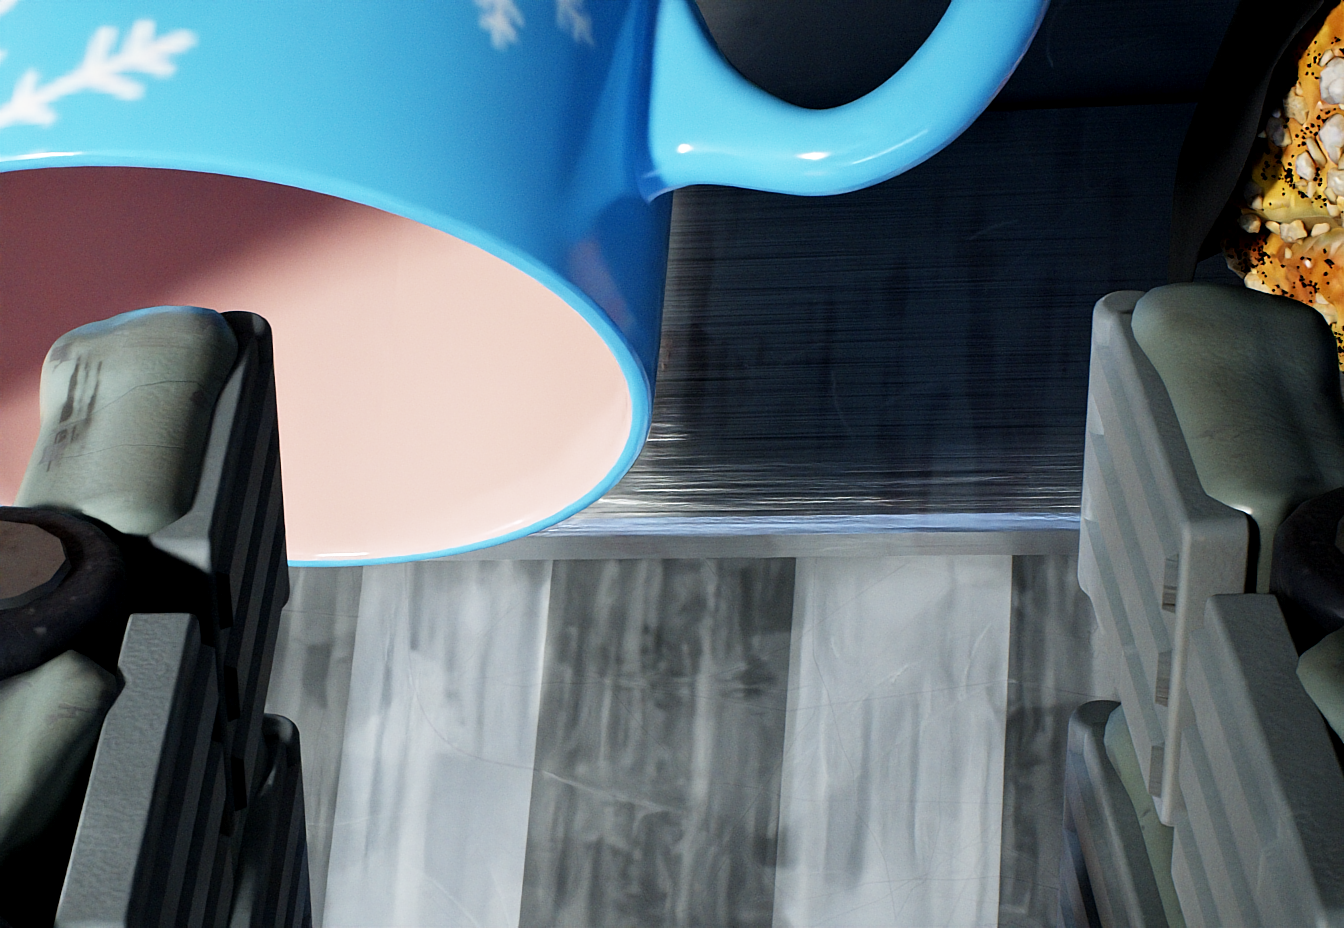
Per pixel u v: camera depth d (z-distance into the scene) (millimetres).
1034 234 533
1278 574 182
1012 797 563
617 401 394
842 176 363
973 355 528
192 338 207
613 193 366
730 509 528
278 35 347
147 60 345
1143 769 197
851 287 538
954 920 560
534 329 420
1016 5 362
